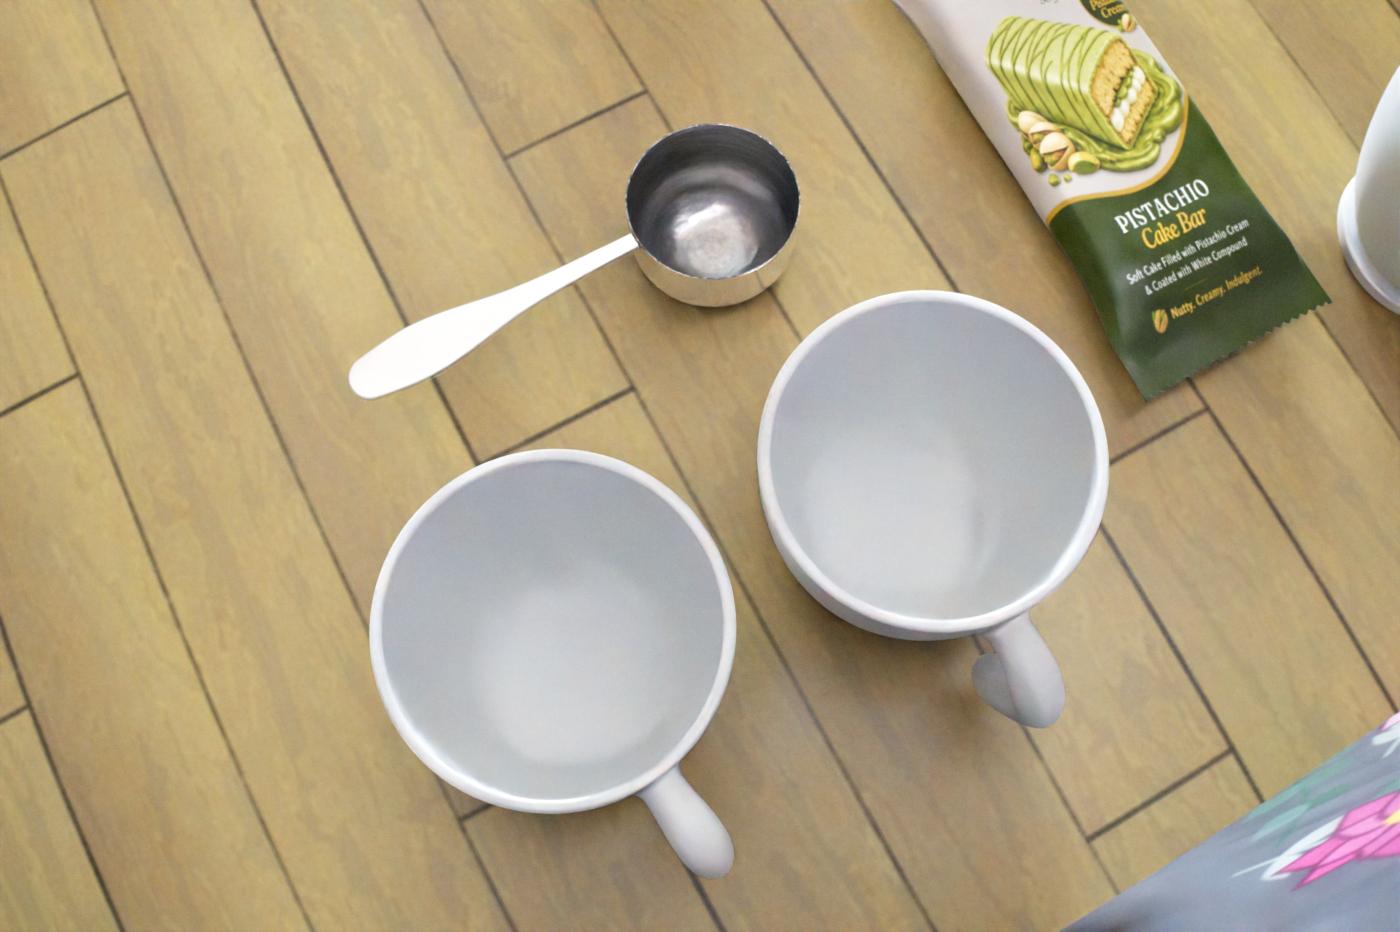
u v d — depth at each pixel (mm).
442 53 469
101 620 415
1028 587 359
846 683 411
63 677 410
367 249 449
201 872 395
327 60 469
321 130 461
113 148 460
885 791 402
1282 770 403
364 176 456
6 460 429
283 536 423
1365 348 440
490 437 431
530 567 400
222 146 460
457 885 394
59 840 397
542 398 435
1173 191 428
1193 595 417
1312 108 465
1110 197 427
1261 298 428
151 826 398
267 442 431
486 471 344
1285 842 330
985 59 440
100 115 464
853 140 459
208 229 451
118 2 477
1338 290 445
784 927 391
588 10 474
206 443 431
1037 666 340
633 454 430
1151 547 422
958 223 451
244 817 399
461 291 445
